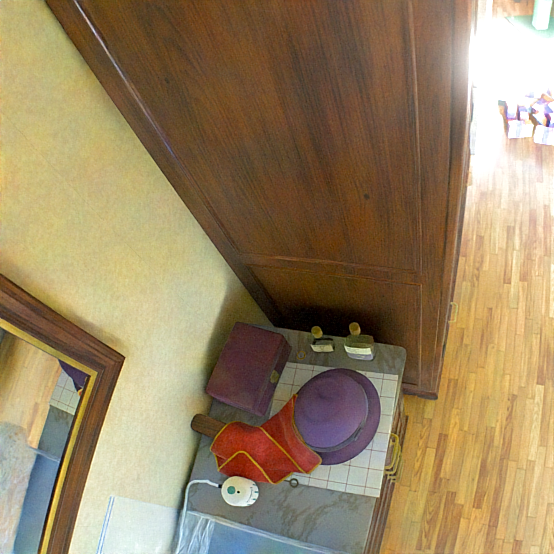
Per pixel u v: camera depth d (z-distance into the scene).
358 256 0.928
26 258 0.536
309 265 1.015
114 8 0.422
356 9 0.402
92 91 0.569
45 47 0.453
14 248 0.511
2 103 0.423
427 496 1.781
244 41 0.468
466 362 1.962
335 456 1.005
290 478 1.029
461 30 0.398
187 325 1.003
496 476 1.761
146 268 0.820
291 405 1.044
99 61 0.514
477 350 1.973
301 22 0.430
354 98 0.533
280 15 0.424
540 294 2.018
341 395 0.922
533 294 2.024
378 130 0.580
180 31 0.459
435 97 0.500
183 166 0.742
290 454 1.045
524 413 1.835
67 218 0.598
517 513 1.690
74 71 0.520
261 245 0.973
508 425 1.829
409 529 1.743
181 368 1.006
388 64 0.468
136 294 0.805
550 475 1.720
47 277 0.583
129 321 0.798
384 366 1.093
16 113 0.450
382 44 0.441
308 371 1.119
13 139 0.460
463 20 0.385
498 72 2.654
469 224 2.220
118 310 0.762
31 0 0.395
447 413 1.894
